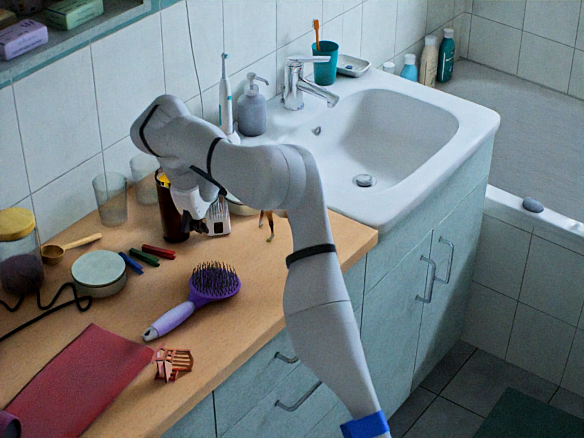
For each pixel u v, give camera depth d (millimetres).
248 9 2125
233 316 1677
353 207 1953
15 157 1701
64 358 1568
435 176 2050
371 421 1180
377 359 2237
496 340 2778
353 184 2270
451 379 2736
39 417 1457
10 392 1512
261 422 1836
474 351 2832
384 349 2250
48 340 1619
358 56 2633
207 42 2049
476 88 3088
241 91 2229
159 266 1792
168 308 1694
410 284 2227
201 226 1759
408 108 2375
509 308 2682
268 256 1819
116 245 1845
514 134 3131
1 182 1694
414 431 2571
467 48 3192
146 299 1713
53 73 1700
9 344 1608
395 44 2793
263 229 1890
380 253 2004
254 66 2233
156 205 1958
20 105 1661
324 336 1192
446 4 2988
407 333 2344
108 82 1836
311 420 2044
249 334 1639
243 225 1901
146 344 1616
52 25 1468
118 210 1943
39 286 1722
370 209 1947
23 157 1718
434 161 2100
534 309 2622
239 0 2084
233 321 1666
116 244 1848
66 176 1839
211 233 1869
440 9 2964
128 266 1792
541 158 3116
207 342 1622
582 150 3006
